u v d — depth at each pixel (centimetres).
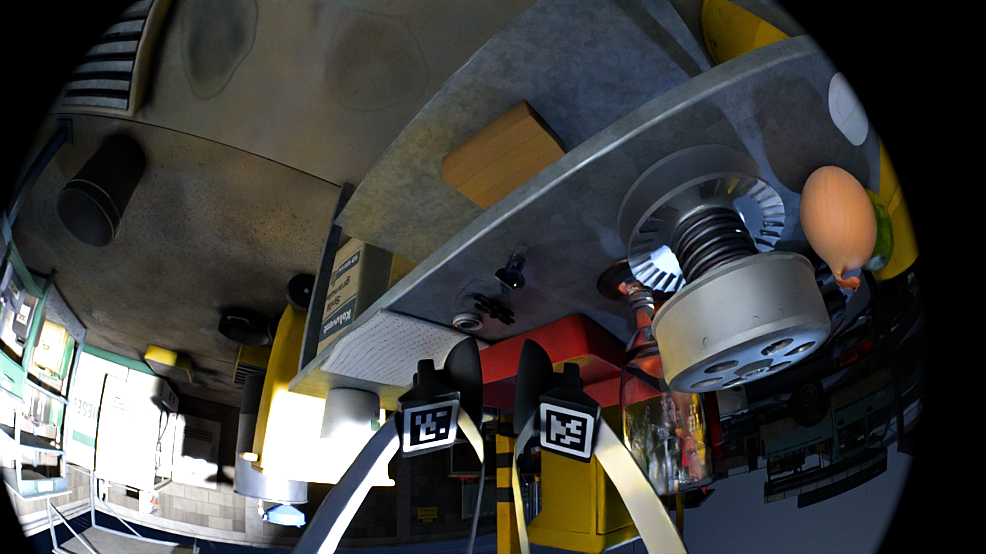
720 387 17.1
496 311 31.2
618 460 8.2
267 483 183.0
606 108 48.5
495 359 38.2
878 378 212.9
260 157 74.1
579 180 17.5
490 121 54.5
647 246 18.0
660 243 18.0
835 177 8.1
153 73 35.1
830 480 268.9
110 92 29.9
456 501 644.7
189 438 358.7
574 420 9.8
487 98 49.5
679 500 443.3
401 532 547.7
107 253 94.2
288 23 39.2
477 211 78.8
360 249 102.4
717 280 11.6
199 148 64.8
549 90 46.8
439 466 648.9
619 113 48.9
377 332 36.9
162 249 102.7
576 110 50.2
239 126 62.5
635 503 6.9
